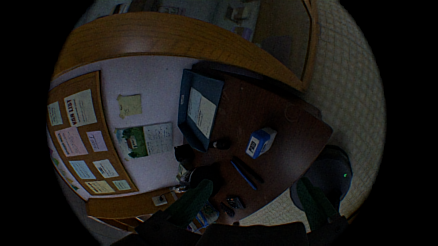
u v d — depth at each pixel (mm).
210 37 111
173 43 93
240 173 338
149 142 587
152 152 633
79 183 221
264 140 199
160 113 556
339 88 422
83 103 228
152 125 553
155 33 76
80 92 196
